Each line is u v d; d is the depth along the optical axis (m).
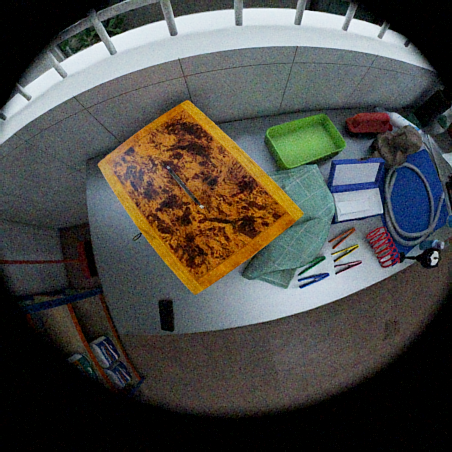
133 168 0.356
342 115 0.538
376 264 0.443
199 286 0.310
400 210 0.470
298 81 0.408
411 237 0.441
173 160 0.357
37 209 0.791
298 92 0.451
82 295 0.964
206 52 0.293
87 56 0.319
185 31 0.314
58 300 0.742
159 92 0.368
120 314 0.431
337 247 0.459
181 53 0.295
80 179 0.643
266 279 0.448
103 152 0.526
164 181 0.349
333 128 0.482
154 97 0.378
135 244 0.473
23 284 0.754
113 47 0.292
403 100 0.498
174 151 0.361
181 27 0.320
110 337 1.054
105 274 0.456
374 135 0.523
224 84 0.389
